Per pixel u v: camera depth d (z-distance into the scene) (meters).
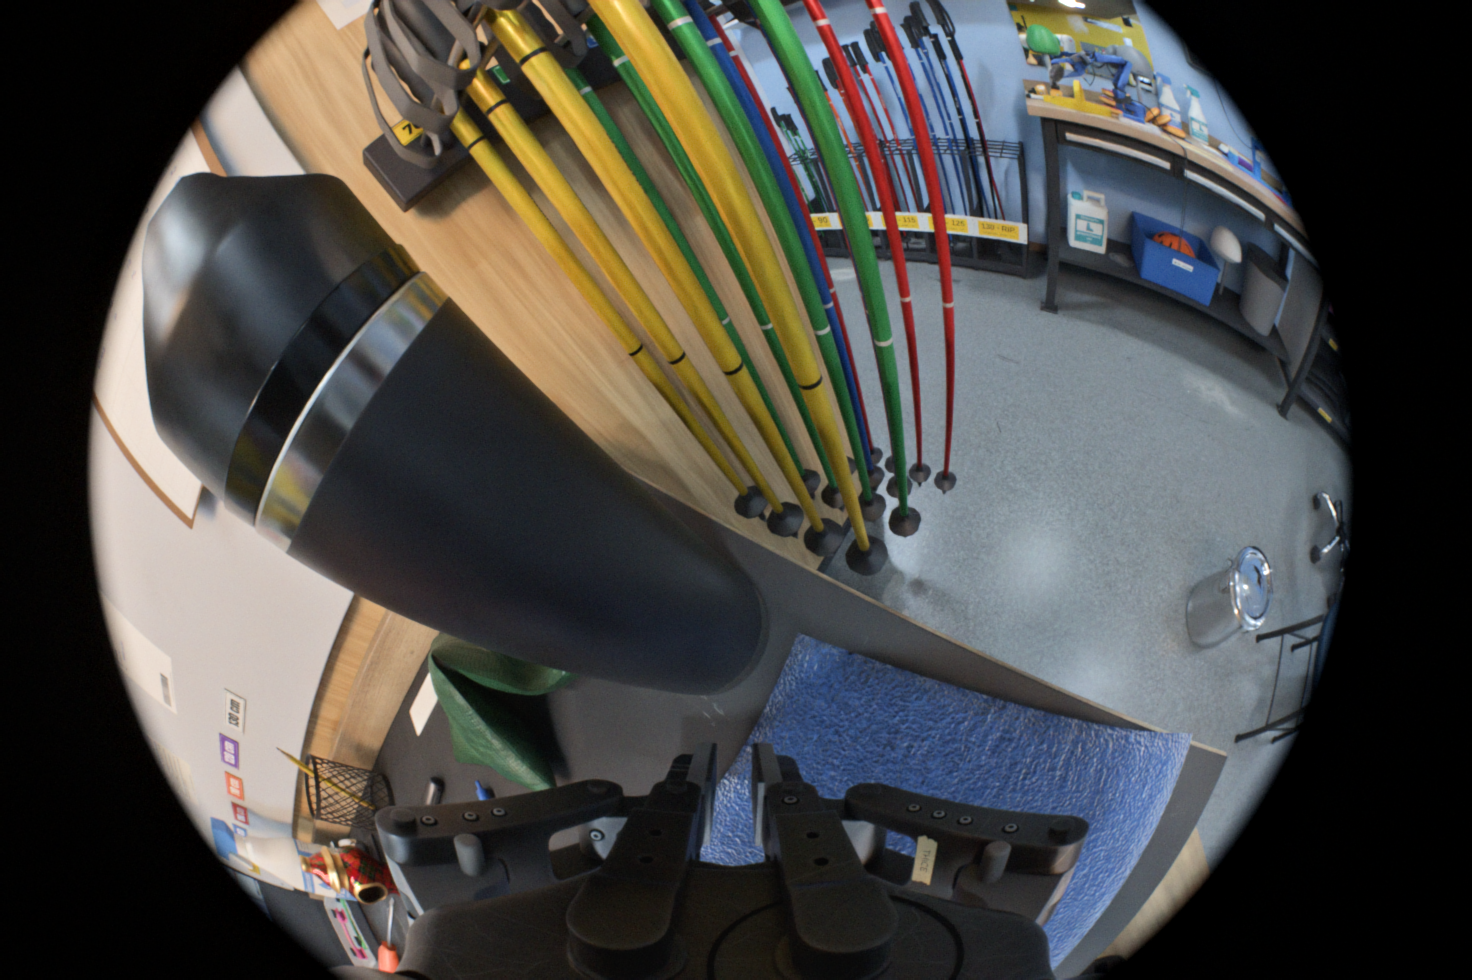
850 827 0.060
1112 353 0.942
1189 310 0.751
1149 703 0.426
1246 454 0.430
